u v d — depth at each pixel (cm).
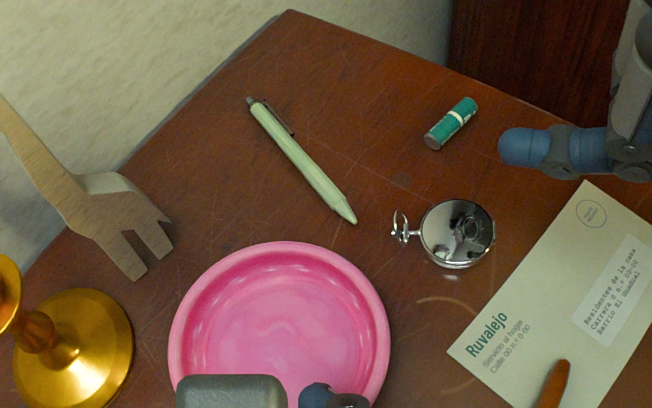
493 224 31.8
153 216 31.5
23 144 21.7
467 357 29.0
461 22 83.5
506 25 78.1
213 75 46.1
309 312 30.8
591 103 78.7
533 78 82.9
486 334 29.6
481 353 29.0
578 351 28.3
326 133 38.9
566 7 68.5
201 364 29.4
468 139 37.3
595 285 30.3
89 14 32.1
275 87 42.0
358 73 41.9
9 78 29.2
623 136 15.6
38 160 22.9
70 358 29.4
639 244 31.3
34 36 29.4
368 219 34.7
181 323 29.0
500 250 32.5
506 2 74.7
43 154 22.9
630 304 29.3
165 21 38.2
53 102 33.1
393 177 36.3
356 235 34.2
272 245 30.9
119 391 29.9
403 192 35.5
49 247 36.2
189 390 8.0
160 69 40.3
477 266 32.1
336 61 42.9
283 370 29.1
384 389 28.8
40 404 29.0
